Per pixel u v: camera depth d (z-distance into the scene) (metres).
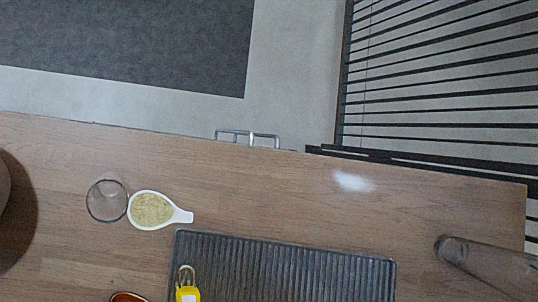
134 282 0.548
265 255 0.548
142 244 0.553
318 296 0.521
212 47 1.490
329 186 0.560
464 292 0.546
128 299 0.540
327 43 1.495
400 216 0.556
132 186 0.561
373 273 0.525
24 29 1.498
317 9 1.507
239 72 1.481
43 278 0.549
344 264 0.526
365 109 1.470
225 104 1.473
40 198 0.560
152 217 0.511
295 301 0.521
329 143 1.458
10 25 1.500
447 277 0.548
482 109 0.794
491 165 0.751
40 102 1.476
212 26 1.497
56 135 0.568
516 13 1.504
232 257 0.526
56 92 1.480
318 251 0.548
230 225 0.556
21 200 0.560
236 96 1.474
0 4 1.508
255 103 1.473
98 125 0.570
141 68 1.483
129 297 0.540
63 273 0.550
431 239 0.553
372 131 1.462
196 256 0.527
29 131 0.569
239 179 0.562
